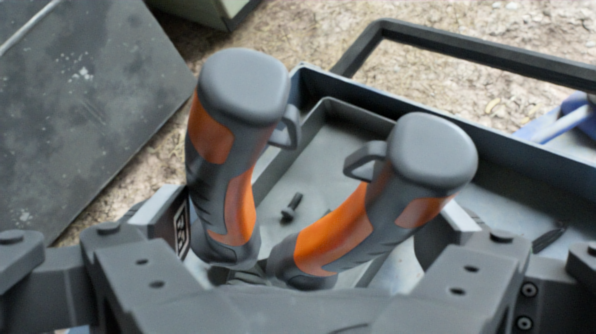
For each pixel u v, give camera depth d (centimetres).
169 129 186.4
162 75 170.7
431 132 10.5
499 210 41.0
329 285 19.8
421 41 50.7
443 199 10.6
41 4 133.8
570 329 10.0
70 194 162.3
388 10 181.5
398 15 178.1
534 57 43.8
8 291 9.9
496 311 6.9
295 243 18.1
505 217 40.5
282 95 10.2
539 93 139.5
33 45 136.3
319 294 8.6
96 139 161.5
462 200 42.6
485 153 43.2
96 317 10.6
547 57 43.4
